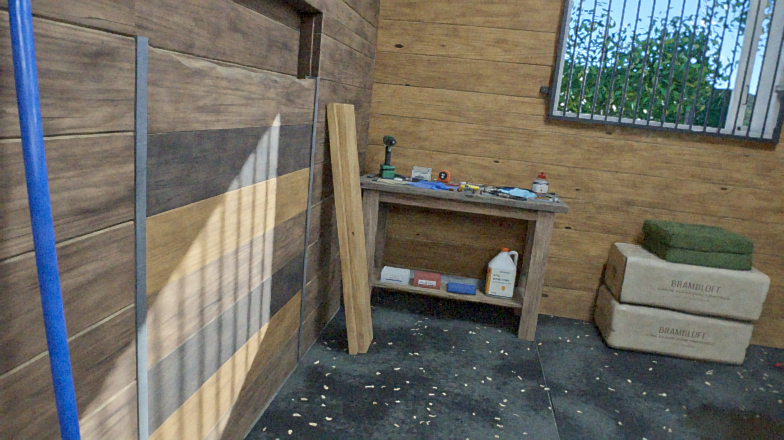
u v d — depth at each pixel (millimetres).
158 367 1258
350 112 2463
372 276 3164
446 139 3248
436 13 3119
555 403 2277
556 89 3038
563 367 2625
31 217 754
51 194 856
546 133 3139
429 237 3383
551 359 2702
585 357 2761
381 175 3089
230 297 1622
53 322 785
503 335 2948
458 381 2392
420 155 3295
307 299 2452
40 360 874
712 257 2722
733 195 3019
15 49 707
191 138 1279
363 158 3290
